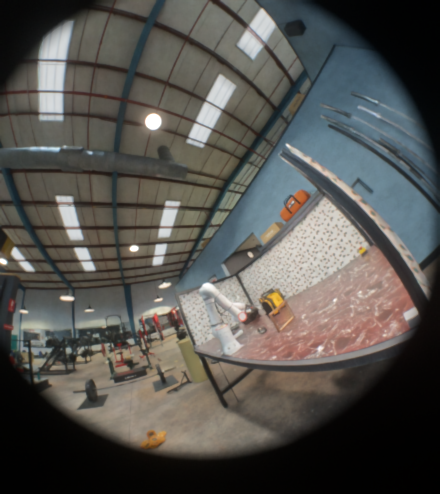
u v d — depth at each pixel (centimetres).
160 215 726.2
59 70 115.6
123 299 943.6
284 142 192.4
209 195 789.0
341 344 21.4
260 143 562.7
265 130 524.3
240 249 458.7
